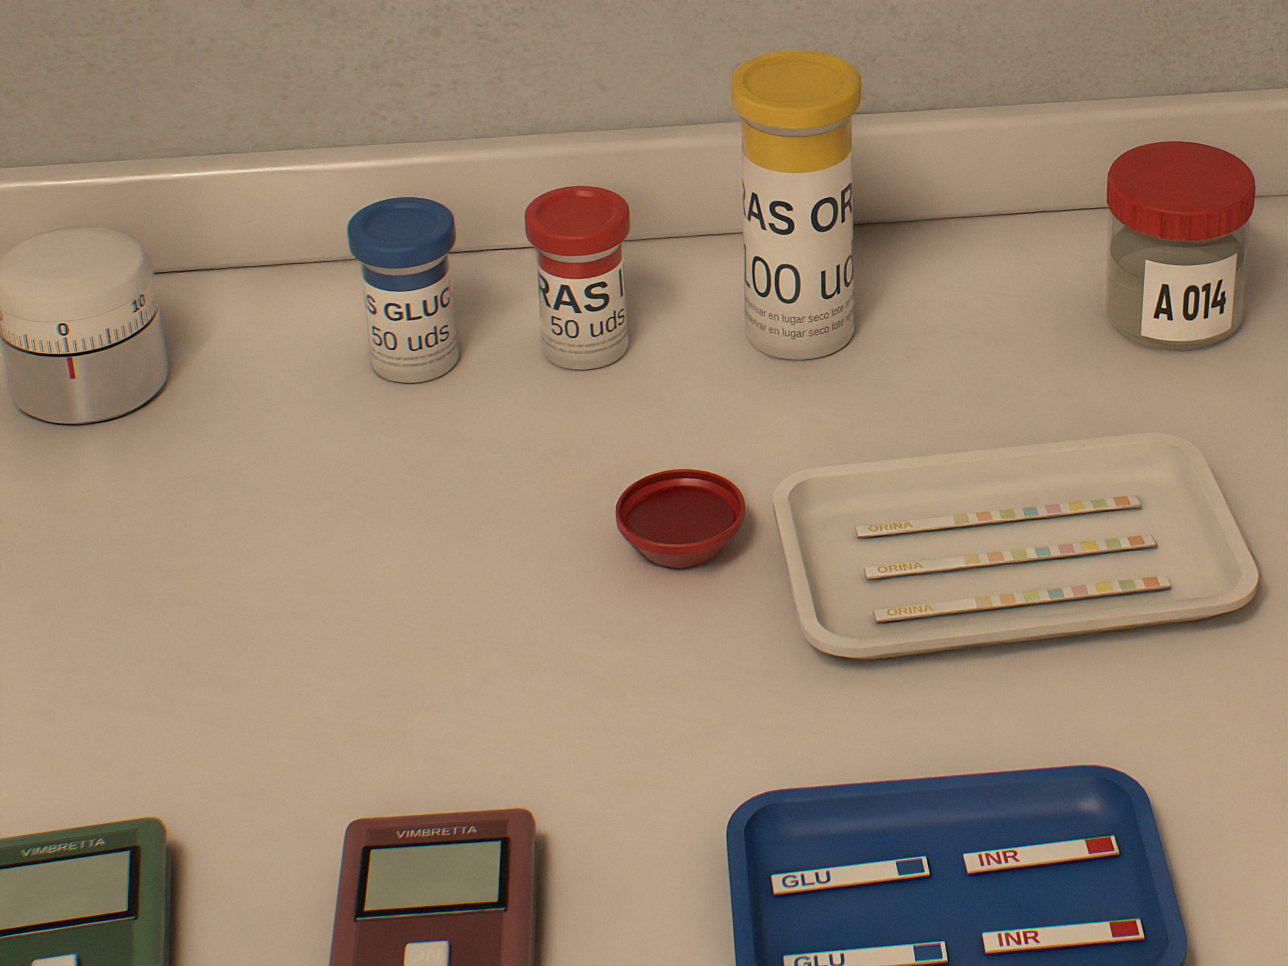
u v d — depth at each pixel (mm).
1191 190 1092
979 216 1206
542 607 955
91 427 1042
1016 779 868
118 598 951
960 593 967
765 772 884
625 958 810
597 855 848
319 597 956
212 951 807
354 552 979
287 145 1143
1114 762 894
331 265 1152
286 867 839
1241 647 948
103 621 940
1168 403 1080
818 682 925
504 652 933
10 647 926
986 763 891
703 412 1065
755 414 1065
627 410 1064
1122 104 1197
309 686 914
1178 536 1000
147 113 1123
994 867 842
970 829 861
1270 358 1111
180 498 1004
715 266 1161
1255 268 1174
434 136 1154
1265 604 970
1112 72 1201
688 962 810
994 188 1197
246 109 1131
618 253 1074
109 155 1129
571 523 999
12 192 1108
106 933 784
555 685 919
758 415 1064
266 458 1028
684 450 1042
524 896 805
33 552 973
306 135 1142
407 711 905
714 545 965
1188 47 1202
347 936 788
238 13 1108
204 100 1125
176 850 843
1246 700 923
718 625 950
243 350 1093
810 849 851
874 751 895
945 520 999
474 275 1149
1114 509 1014
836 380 1087
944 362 1101
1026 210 1206
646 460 1035
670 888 837
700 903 831
